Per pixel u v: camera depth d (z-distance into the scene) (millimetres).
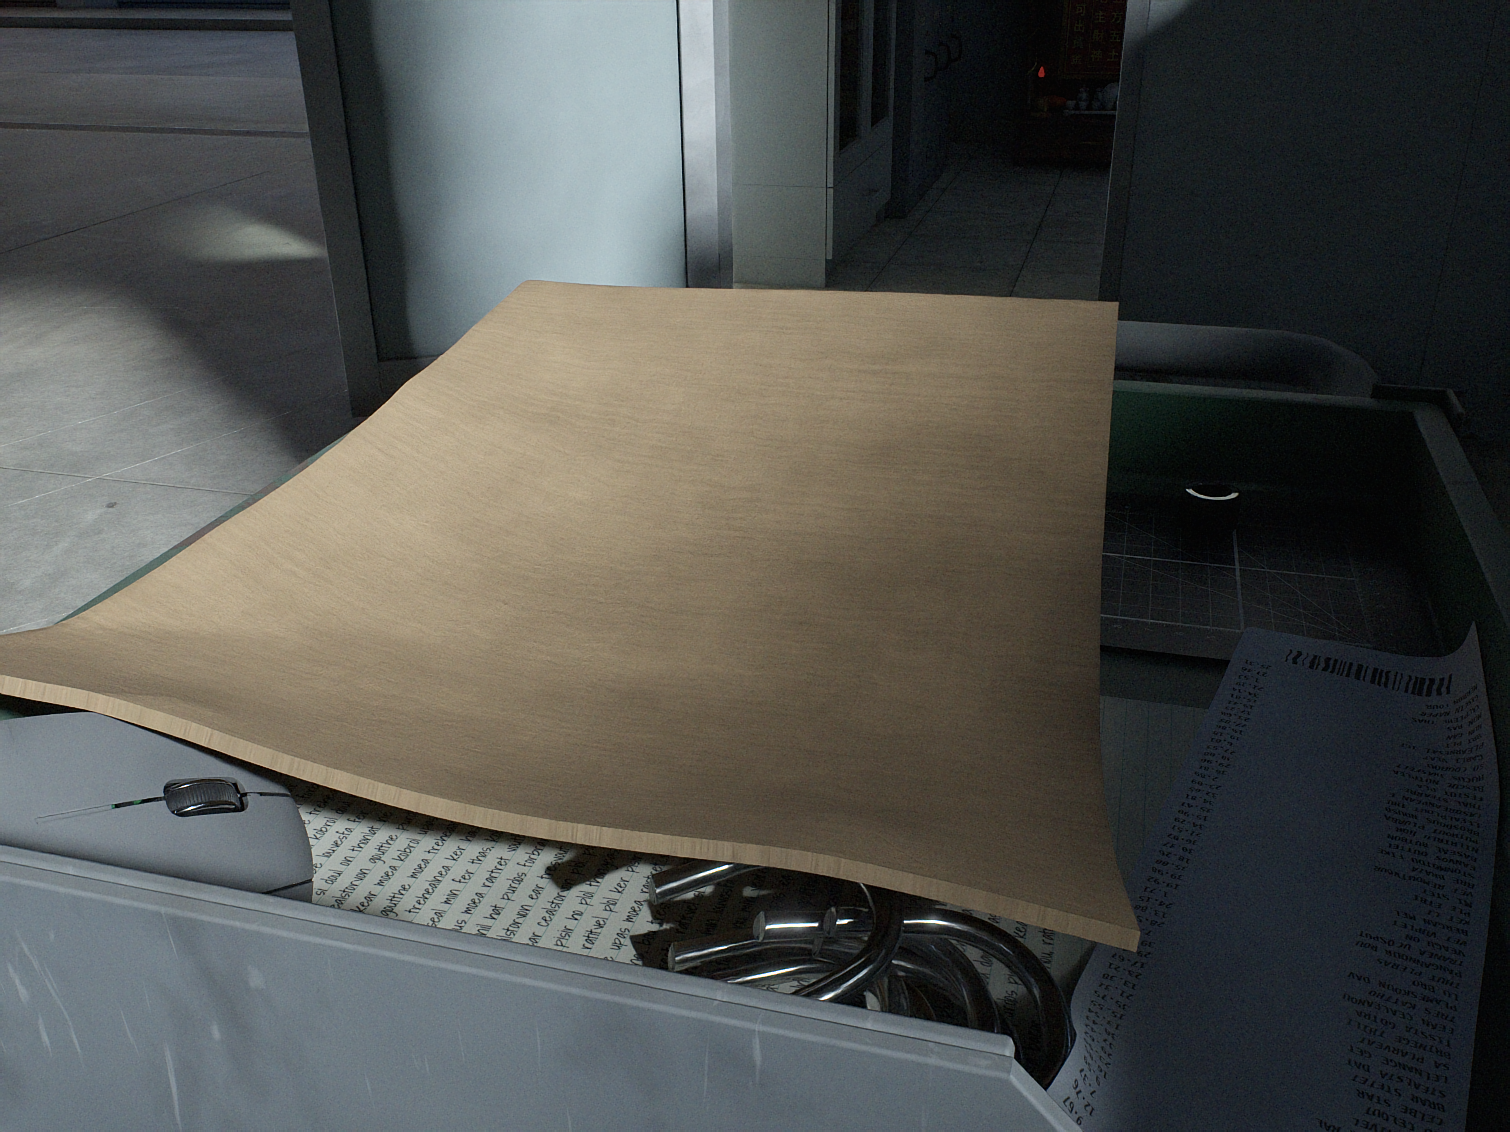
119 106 7612
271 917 156
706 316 635
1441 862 349
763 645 446
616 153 2835
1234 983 311
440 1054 155
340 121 2666
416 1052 156
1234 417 560
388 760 315
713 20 2807
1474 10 2446
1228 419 561
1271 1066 289
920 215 4758
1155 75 2631
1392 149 2576
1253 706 416
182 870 291
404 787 289
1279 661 436
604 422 575
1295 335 618
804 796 334
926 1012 296
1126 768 388
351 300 2816
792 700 415
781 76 3672
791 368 595
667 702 411
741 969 308
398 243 2802
